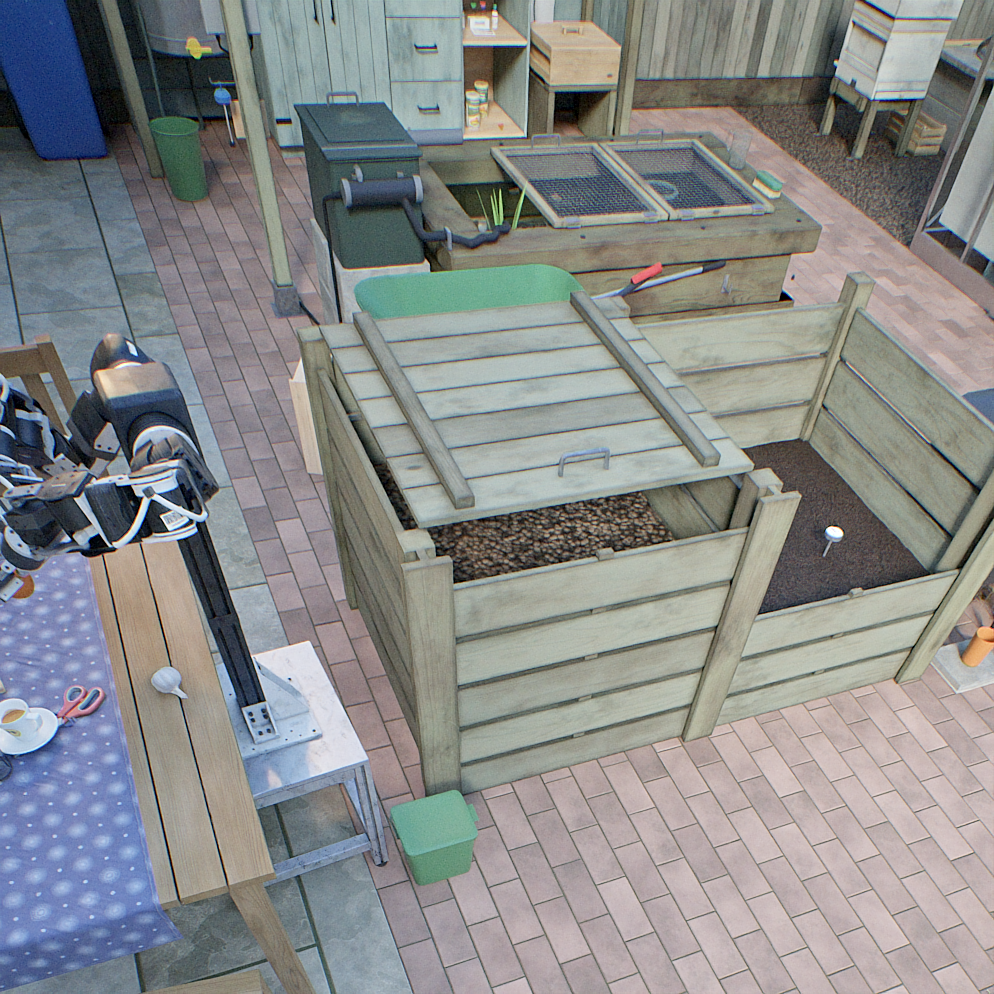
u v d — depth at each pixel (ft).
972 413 7.579
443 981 6.935
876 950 7.507
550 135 12.072
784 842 8.045
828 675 8.776
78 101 13.639
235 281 12.657
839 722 8.974
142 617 5.504
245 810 4.783
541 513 7.748
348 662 8.733
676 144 12.698
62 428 6.763
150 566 5.765
